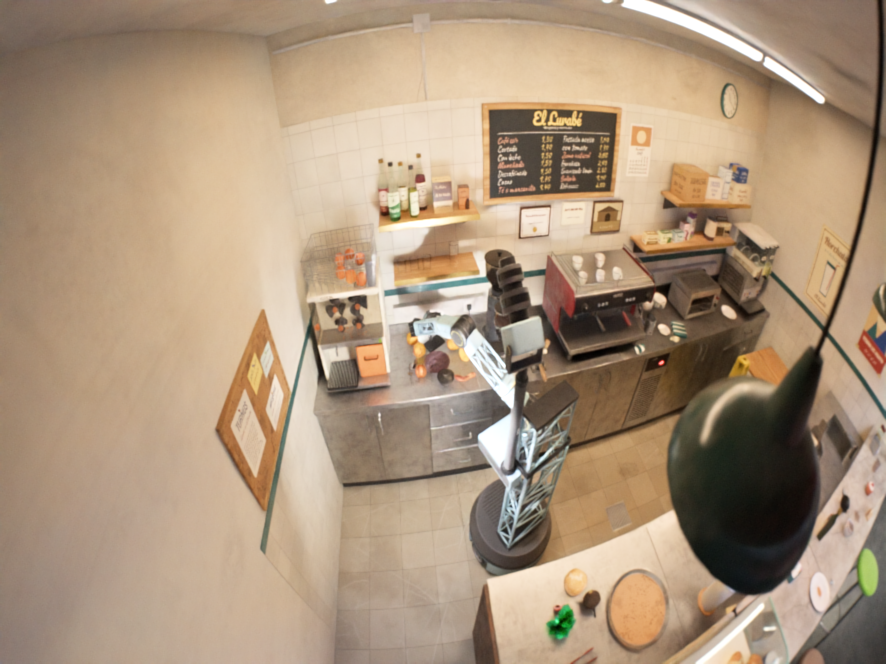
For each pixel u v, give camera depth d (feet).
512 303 4.012
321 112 6.313
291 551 4.879
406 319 8.458
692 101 6.129
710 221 7.135
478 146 6.792
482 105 6.310
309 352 7.436
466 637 5.874
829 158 3.768
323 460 7.508
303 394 6.712
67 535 1.200
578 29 5.580
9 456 0.887
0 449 0.828
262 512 4.204
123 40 1.906
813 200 4.712
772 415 0.681
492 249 7.910
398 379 7.676
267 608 3.689
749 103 5.888
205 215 3.578
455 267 7.444
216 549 2.947
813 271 5.017
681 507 0.876
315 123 6.381
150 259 2.550
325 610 5.835
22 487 0.936
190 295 3.204
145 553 1.915
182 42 2.854
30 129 1.097
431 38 5.773
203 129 3.490
